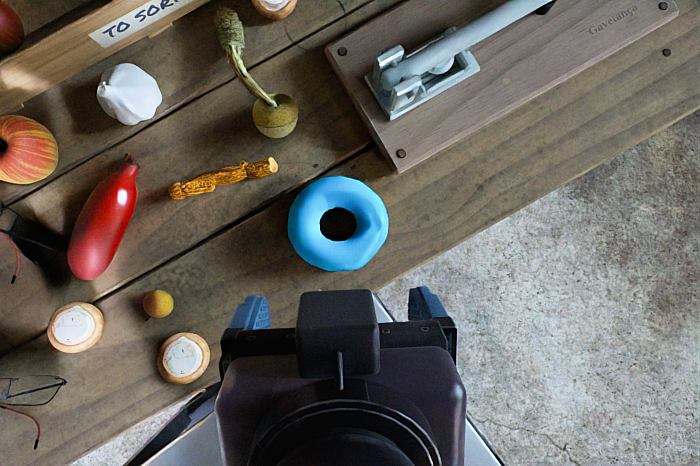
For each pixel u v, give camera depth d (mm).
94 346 479
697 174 1264
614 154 476
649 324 1251
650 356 1248
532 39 461
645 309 1253
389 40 464
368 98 462
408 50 464
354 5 488
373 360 175
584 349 1252
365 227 446
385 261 476
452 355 225
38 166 448
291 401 160
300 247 444
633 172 1268
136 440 1268
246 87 486
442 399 168
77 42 438
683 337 1248
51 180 492
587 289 1258
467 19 464
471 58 457
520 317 1259
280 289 477
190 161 484
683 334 1248
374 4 487
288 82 485
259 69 487
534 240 1266
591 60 460
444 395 169
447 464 176
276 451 158
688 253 1257
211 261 480
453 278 1267
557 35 461
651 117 476
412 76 408
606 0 461
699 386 1242
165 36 490
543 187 476
